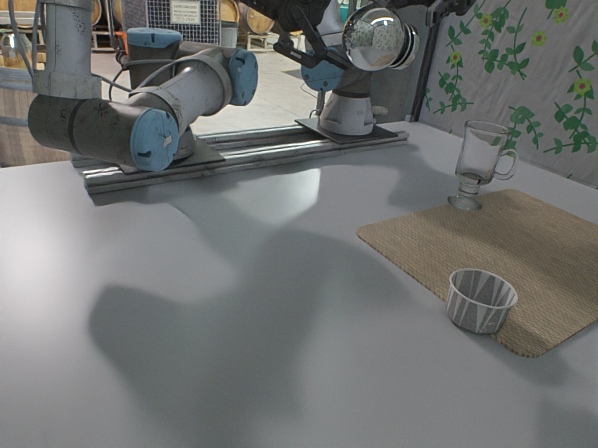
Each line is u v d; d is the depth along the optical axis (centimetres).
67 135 52.6
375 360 45.5
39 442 34.6
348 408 40.1
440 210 77.8
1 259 54.6
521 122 106.0
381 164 96.6
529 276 61.6
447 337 49.6
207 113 69.6
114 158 52.7
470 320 49.6
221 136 94.3
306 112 478.8
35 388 38.9
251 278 55.9
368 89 99.9
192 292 52.4
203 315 49.1
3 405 37.1
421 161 100.8
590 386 45.1
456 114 120.3
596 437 39.8
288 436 37.1
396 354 46.6
